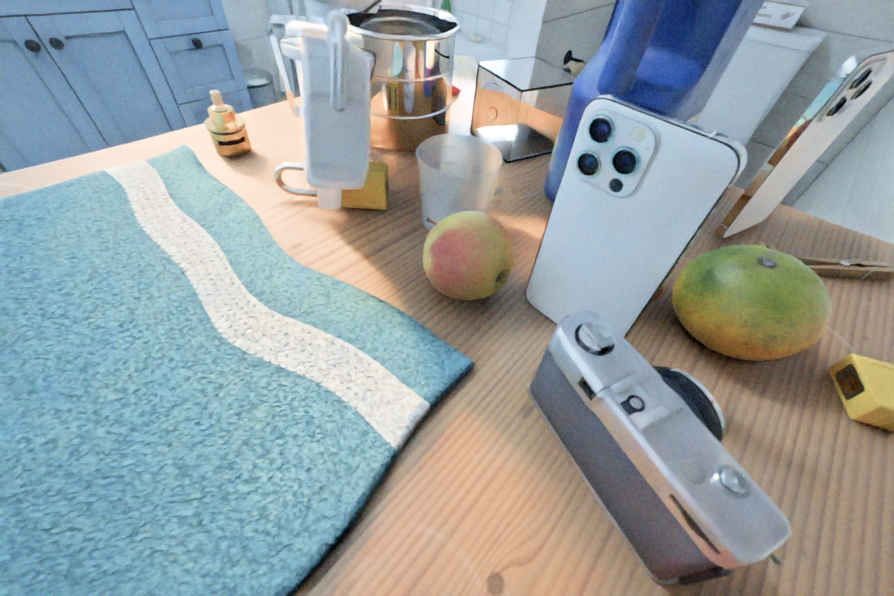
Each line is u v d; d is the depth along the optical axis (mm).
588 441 189
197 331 241
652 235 192
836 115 285
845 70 256
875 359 274
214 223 309
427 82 378
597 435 181
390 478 196
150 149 386
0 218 294
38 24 1281
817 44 1346
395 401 217
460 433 215
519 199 376
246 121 441
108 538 169
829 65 1481
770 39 1397
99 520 173
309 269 280
